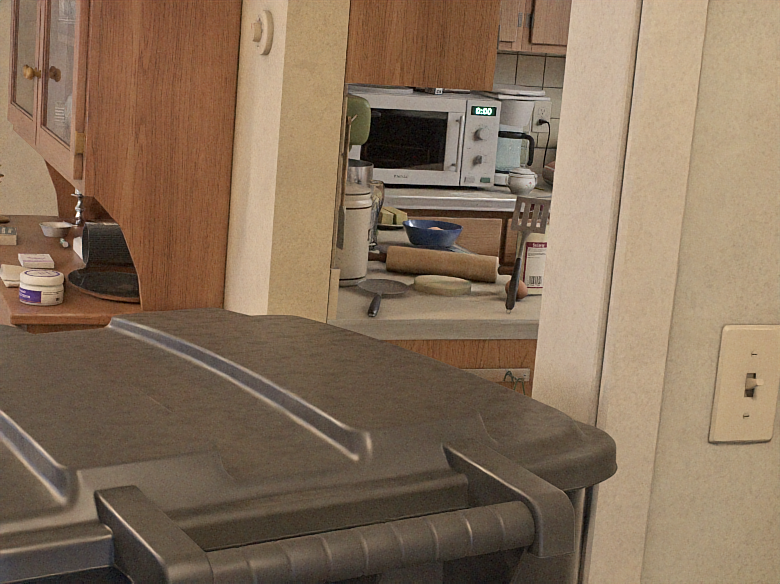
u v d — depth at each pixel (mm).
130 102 3123
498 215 5043
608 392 1410
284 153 2924
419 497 1204
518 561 1162
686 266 1428
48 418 1218
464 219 4987
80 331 1667
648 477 1444
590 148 1426
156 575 1013
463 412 1290
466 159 5098
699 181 1414
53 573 1059
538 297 3426
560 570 1326
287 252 2967
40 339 1511
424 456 1243
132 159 3148
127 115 3126
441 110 5032
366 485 1198
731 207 1431
